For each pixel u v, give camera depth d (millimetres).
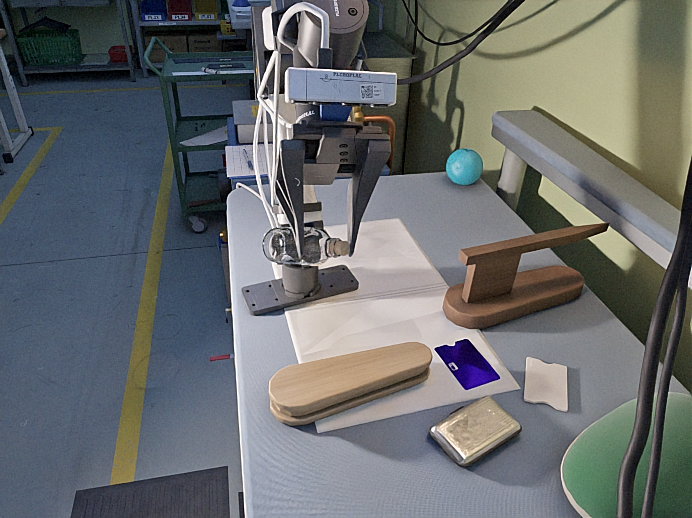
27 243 2596
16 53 4610
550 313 877
